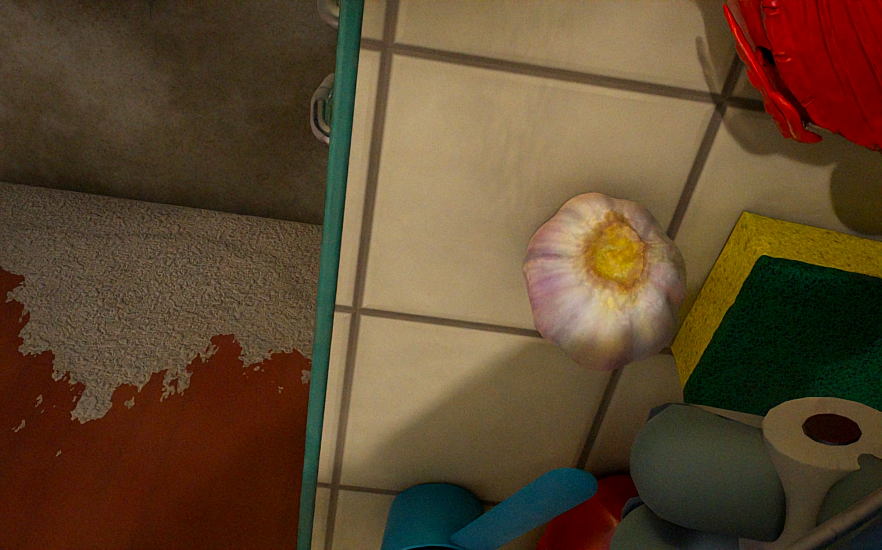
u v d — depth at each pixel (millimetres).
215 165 1306
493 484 385
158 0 1147
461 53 258
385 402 353
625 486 366
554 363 338
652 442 160
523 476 381
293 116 1253
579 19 251
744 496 149
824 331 283
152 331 1120
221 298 1194
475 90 265
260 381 1079
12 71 1211
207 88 1227
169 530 889
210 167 1308
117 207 1323
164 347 1100
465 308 321
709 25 252
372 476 382
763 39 205
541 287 267
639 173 283
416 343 332
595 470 378
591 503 362
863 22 186
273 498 943
